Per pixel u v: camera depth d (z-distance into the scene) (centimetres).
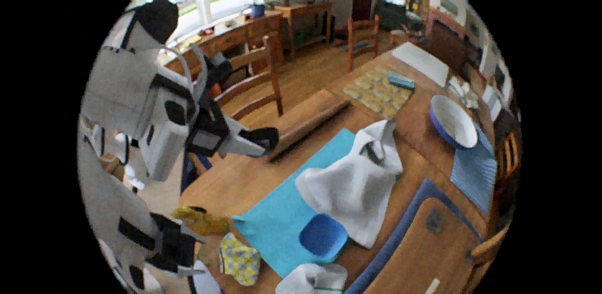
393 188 50.2
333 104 70.1
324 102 70.7
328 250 40.5
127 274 6.5
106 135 31.8
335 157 56.6
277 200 49.1
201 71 18.1
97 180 6.7
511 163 77.8
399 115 67.7
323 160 56.0
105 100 7.8
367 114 67.8
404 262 32.8
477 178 48.7
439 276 27.7
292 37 198.7
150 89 12.4
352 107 69.3
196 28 139.4
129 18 9.3
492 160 45.6
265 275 37.4
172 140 12.3
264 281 36.5
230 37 134.5
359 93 74.1
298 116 66.5
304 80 203.8
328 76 208.9
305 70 216.5
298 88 195.1
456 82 84.0
